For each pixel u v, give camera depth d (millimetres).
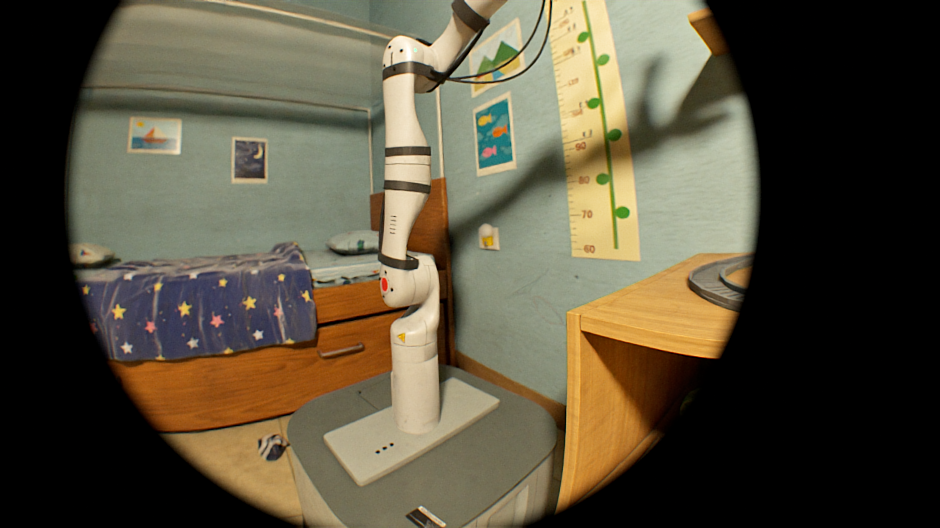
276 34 2016
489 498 377
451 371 793
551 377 943
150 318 820
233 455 793
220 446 827
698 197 609
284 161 1976
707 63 573
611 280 790
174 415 821
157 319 826
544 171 990
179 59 1703
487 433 533
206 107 1767
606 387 341
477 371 1253
